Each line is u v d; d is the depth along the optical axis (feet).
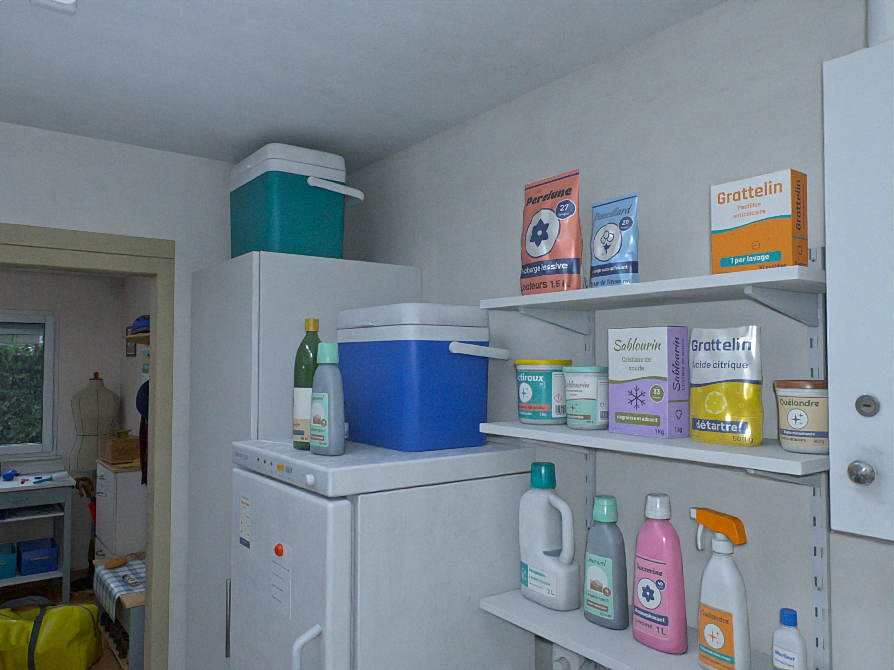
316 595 4.356
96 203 6.976
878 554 3.542
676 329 3.987
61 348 17.876
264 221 6.483
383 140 7.019
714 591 3.691
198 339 7.147
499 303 4.733
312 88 5.684
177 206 7.452
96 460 16.372
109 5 4.370
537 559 4.738
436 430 5.129
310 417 5.097
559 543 4.808
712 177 4.352
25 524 17.303
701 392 3.786
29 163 6.635
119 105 6.078
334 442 4.795
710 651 3.697
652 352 4.014
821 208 3.807
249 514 5.323
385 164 7.612
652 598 4.002
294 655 4.181
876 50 2.906
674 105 4.592
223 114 6.290
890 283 2.843
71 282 18.055
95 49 4.987
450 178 6.621
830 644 3.700
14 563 15.828
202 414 6.982
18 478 16.580
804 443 3.292
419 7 4.380
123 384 18.369
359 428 5.566
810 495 3.777
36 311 17.563
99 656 13.135
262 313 5.962
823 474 3.724
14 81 5.567
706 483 4.340
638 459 4.766
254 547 5.227
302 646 4.206
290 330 6.114
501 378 5.953
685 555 4.451
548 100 5.559
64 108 6.156
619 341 4.216
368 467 4.419
